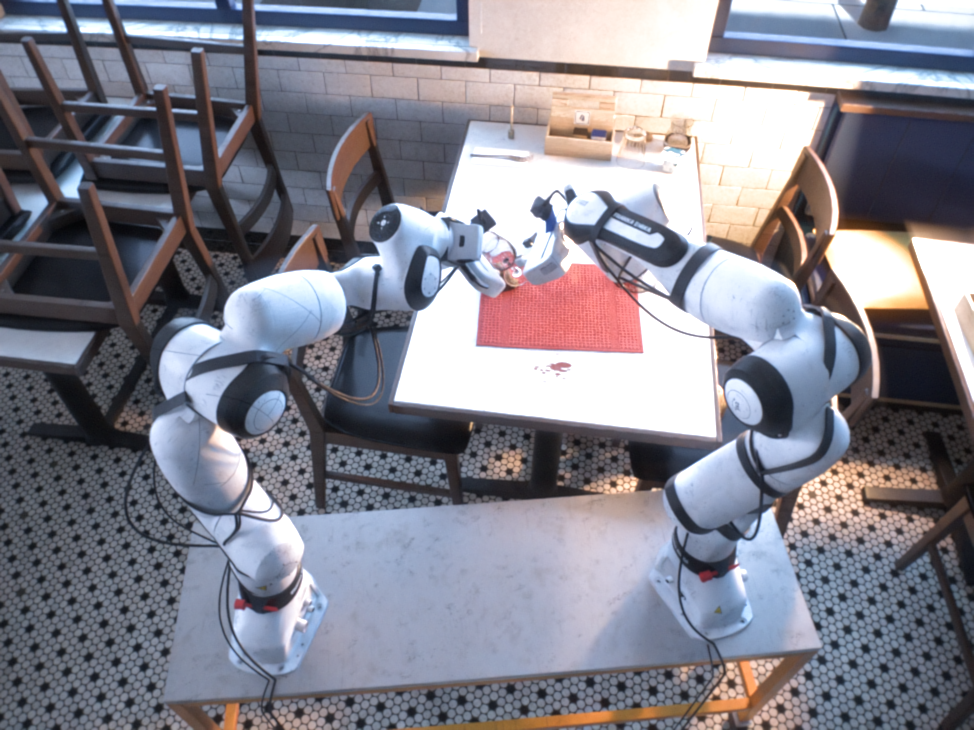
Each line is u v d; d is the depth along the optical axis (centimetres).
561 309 182.7
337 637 146.6
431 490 213.1
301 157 267.9
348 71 239.4
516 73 231.3
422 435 195.0
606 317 180.8
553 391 166.8
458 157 224.8
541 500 165.8
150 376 268.0
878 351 227.5
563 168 220.4
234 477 110.0
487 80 234.6
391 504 233.3
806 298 232.9
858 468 239.1
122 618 210.4
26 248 160.6
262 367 99.6
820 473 106.0
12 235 200.8
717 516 122.0
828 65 217.8
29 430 249.9
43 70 188.1
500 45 225.2
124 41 220.3
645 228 113.9
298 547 121.3
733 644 144.5
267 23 237.5
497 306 183.7
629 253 115.6
